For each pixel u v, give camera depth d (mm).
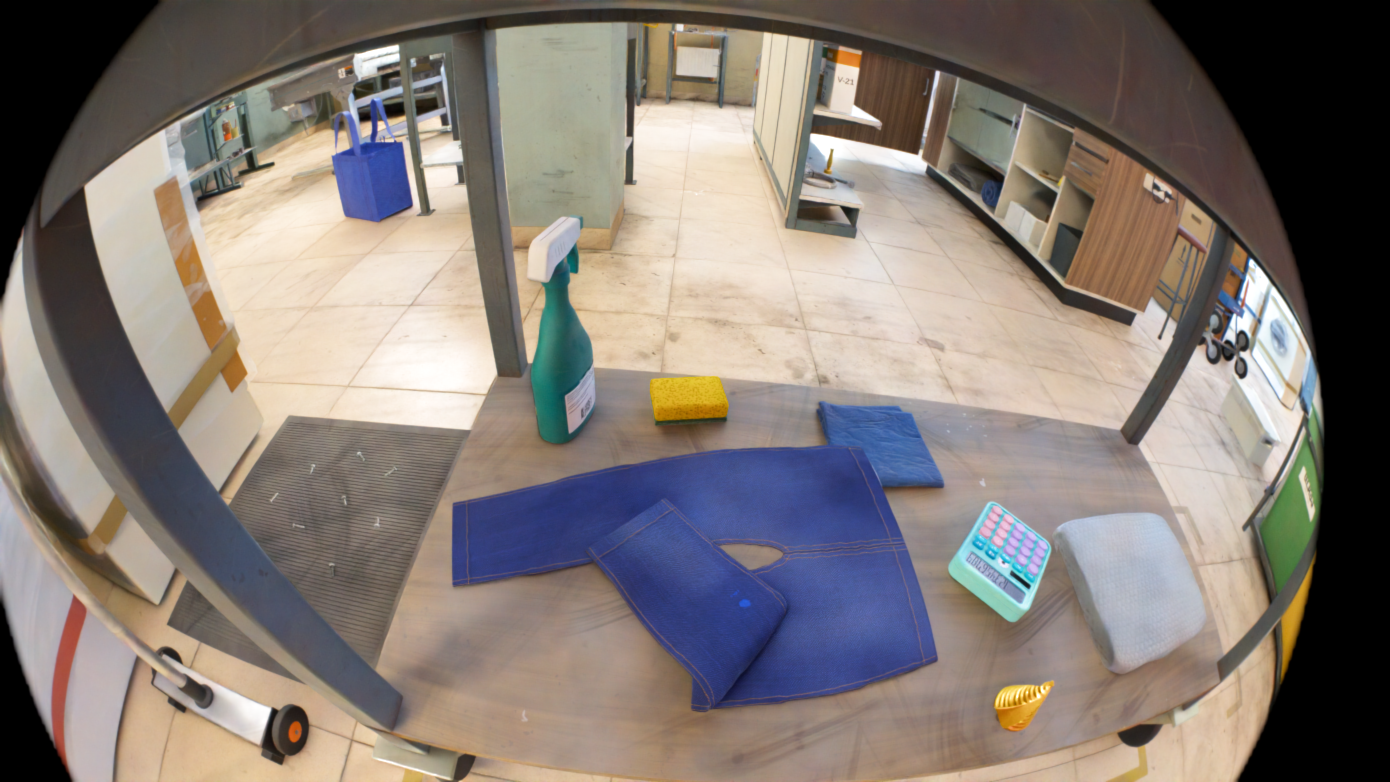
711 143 3088
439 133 3342
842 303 1586
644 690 454
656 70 4370
